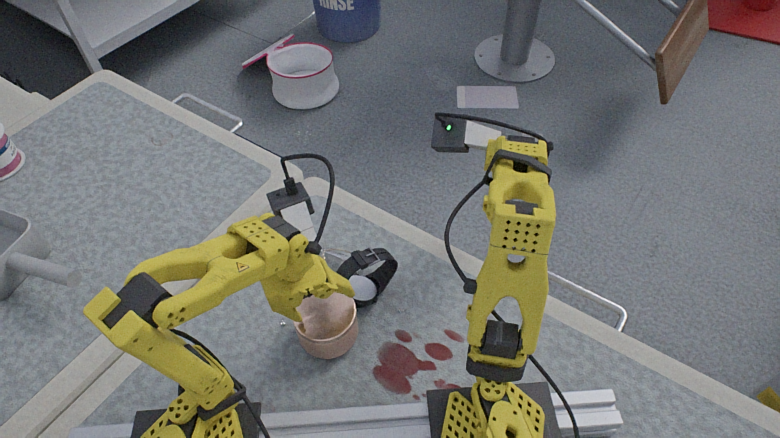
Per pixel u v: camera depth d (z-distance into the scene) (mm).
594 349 692
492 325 522
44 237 823
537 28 2219
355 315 665
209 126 970
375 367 683
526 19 1912
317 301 677
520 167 588
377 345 702
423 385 668
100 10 1951
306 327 655
